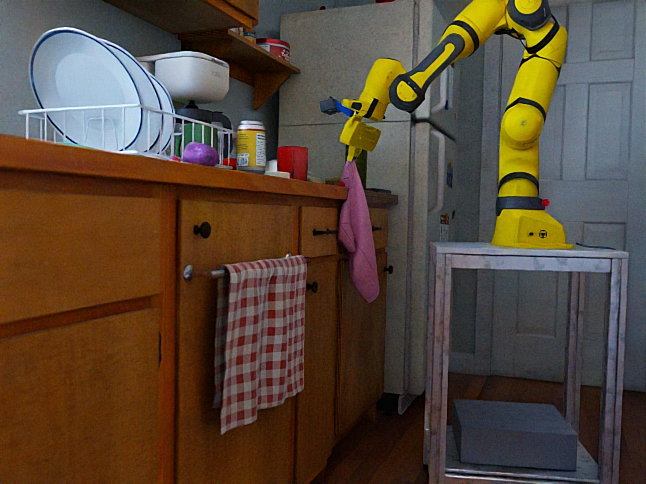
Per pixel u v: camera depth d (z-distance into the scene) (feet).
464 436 5.393
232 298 3.611
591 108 9.603
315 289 5.187
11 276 2.405
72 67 3.831
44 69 3.887
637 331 9.443
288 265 4.365
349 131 5.719
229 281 3.778
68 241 2.676
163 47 6.460
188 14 5.917
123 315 3.035
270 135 8.879
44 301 2.564
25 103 4.839
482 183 10.196
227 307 3.788
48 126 5.062
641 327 9.420
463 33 5.526
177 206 3.489
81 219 2.744
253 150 4.391
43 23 4.975
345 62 8.075
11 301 2.409
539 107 5.314
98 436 2.898
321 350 5.601
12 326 2.464
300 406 5.186
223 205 3.888
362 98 5.863
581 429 7.764
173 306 3.488
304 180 5.304
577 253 4.998
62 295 2.655
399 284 7.904
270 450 4.667
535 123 5.221
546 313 9.944
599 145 9.560
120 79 3.754
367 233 5.930
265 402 4.127
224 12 5.621
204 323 3.730
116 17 5.774
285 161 5.241
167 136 4.286
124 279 3.030
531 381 10.016
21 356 2.464
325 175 8.239
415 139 7.768
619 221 9.485
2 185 2.395
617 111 9.447
